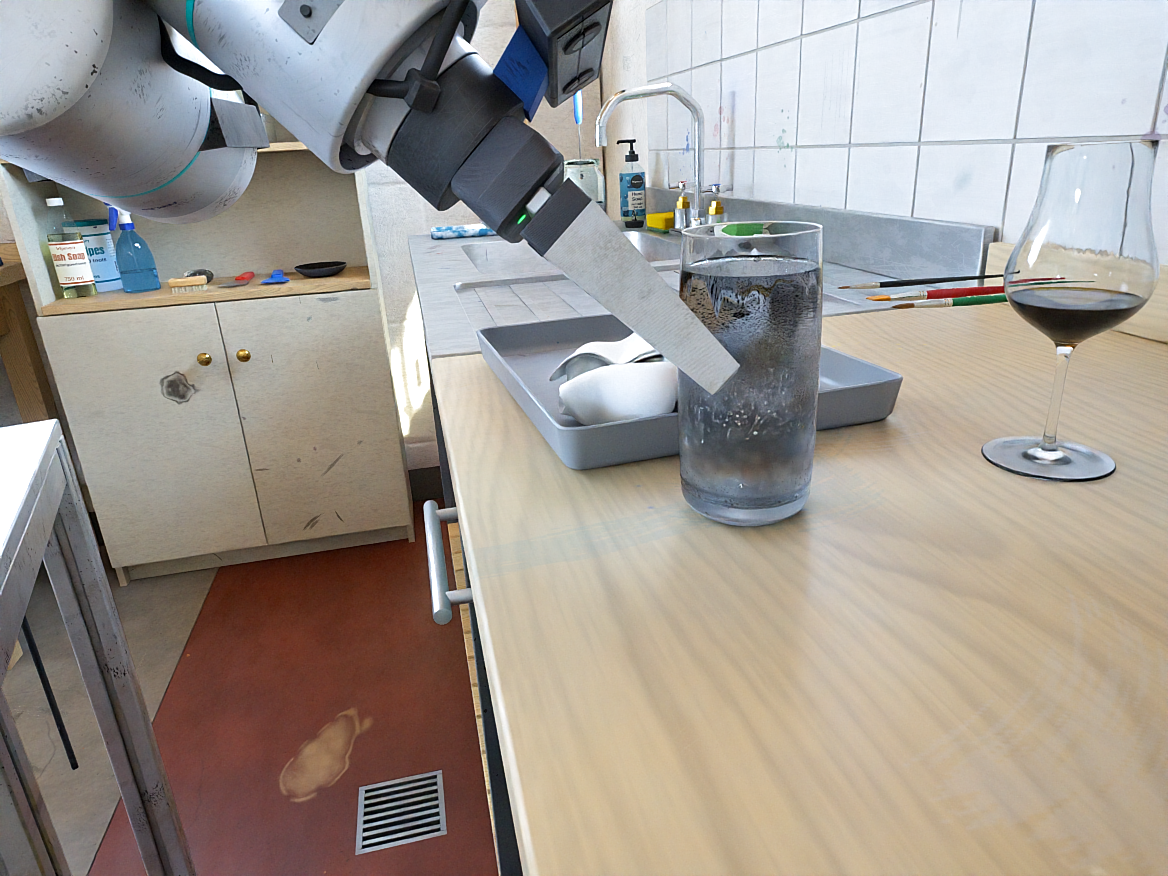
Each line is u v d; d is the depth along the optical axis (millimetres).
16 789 434
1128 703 250
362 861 1266
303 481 2139
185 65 332
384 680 1698
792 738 242
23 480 612
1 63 280
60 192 2036
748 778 228
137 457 2018
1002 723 244
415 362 2414
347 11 289
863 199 1050
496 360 602
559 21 280
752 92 1327
